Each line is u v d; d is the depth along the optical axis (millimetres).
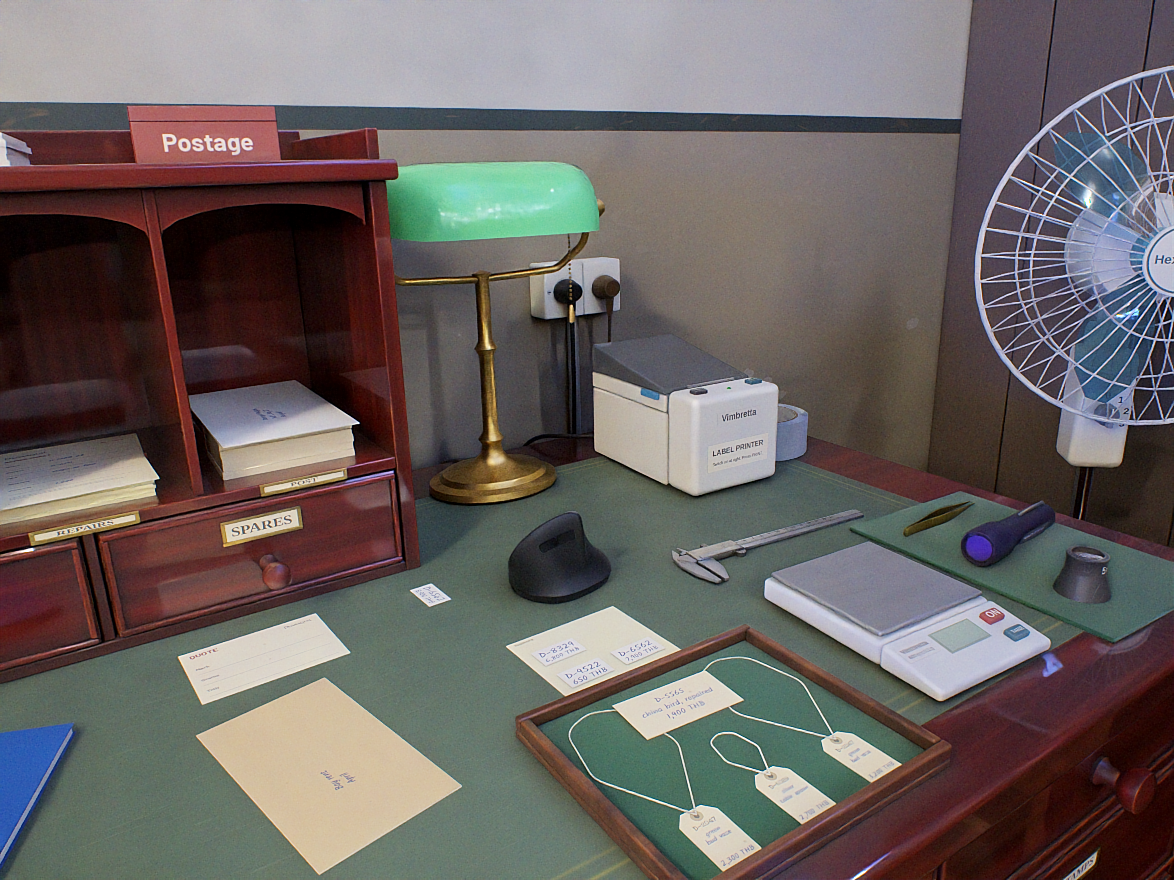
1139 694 560
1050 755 504
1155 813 717
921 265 1559
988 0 1440
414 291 1033
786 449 1011
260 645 640
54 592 603
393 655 623
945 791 472
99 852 444
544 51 1052
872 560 690
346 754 514
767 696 551
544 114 1071
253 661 619
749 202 1294
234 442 669
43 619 603
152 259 595
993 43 1447
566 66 1073
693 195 1232
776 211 1329
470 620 669
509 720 545
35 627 601
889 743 503
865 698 531
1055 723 526
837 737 509
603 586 719
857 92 1366
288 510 682
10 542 580
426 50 972
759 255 1331
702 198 1242
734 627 649
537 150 1078
